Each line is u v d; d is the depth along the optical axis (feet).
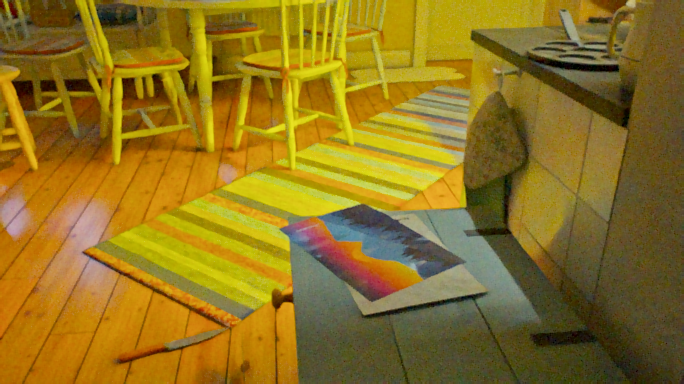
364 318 2.874
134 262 6.565
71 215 7.686
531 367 2.552
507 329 2.789
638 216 2.771
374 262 3.333
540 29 4.824
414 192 8.192
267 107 12.109
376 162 9.229
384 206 7.797
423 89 13.293
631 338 2.880
